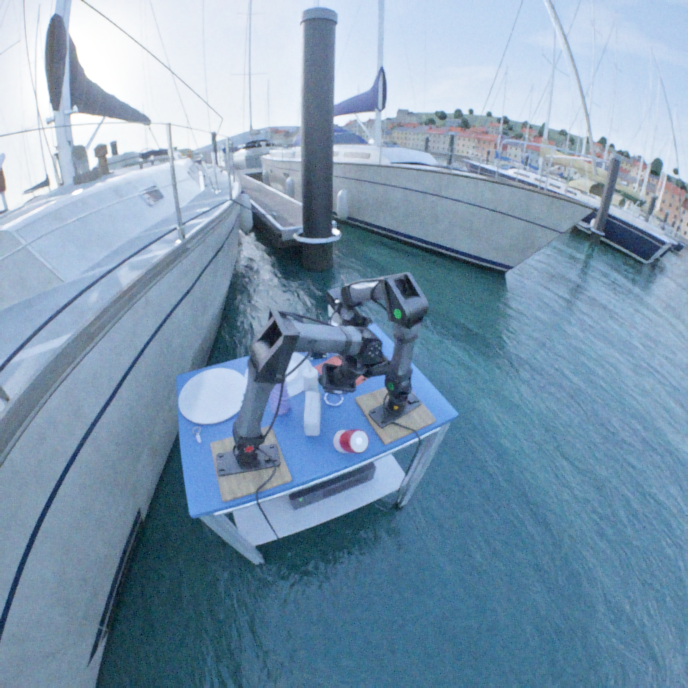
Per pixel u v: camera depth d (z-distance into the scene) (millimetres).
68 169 1925
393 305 731
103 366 755
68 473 599
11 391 451
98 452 772
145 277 950
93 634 577
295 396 1022
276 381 608
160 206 2094
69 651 366
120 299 810
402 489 1399
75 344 612
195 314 1636
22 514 377
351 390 825
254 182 8344
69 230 1112
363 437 797
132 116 3725
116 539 912
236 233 2734
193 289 1492
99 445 777
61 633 371
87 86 1747
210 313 1998
